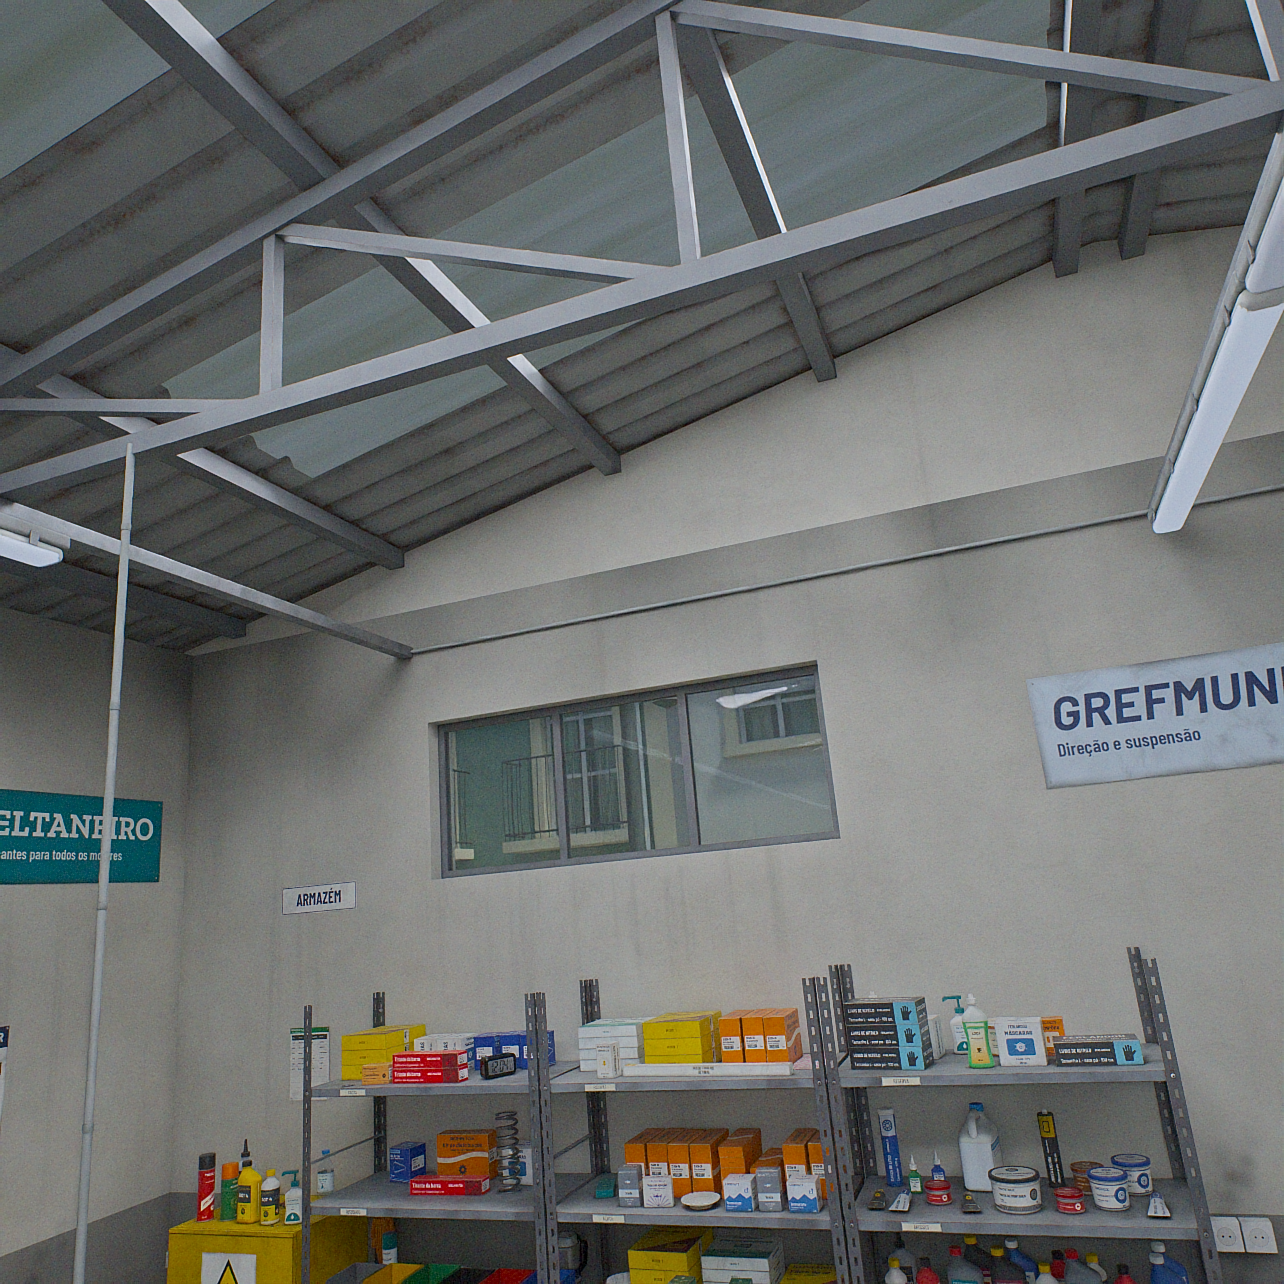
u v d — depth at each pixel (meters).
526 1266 3.728
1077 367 3.738
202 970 4.563
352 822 4.449
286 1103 4.251
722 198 3.122
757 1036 3.346
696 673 4.015
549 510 4.443
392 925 4.258
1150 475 3.558
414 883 4.266
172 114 2.336
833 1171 2.985
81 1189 2.078
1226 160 3.374
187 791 4.831
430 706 4.437
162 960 4.526
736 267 2.011
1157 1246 2.958
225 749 4.805
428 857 4.269
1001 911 3.415
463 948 4.114
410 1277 3.558
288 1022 4.337
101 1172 4.066
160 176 2.521
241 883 4.593
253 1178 3.824
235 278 2.858
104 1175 4.076
